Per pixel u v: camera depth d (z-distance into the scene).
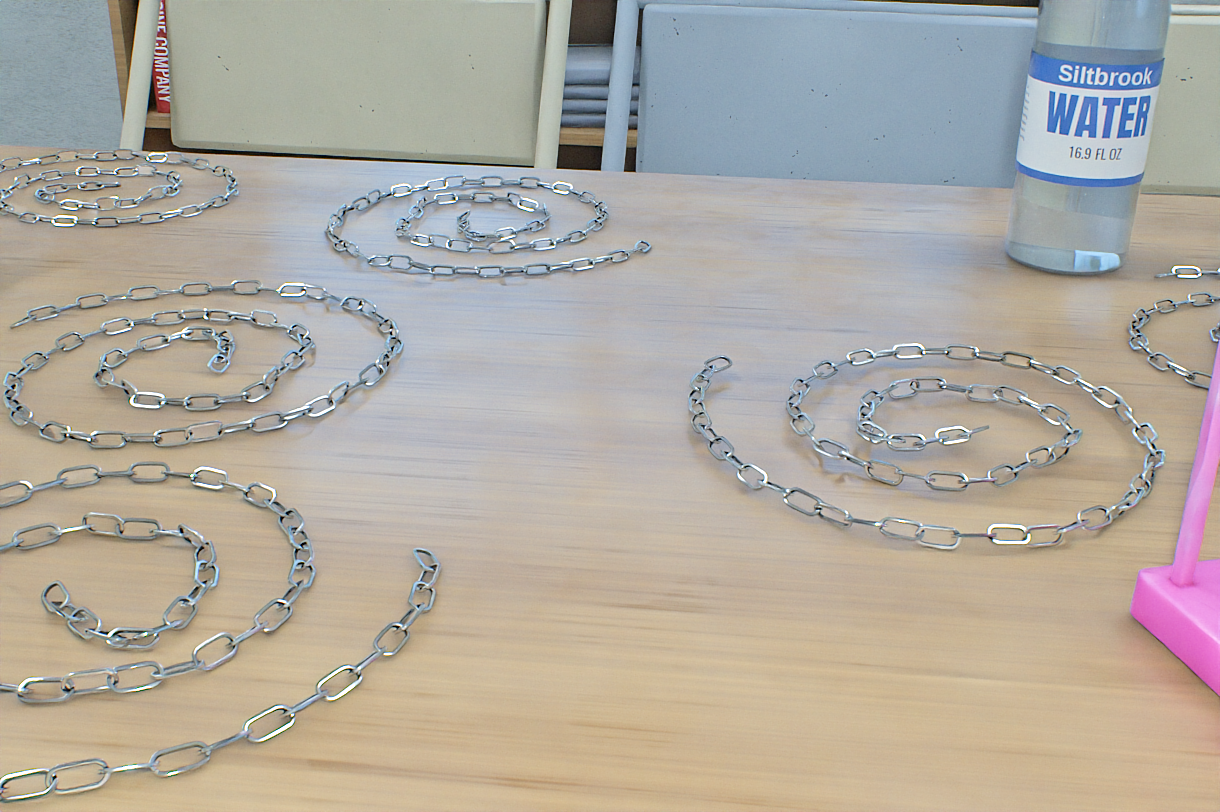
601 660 0.412
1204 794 0.361
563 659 0.412
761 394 0.593
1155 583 0.423
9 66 2.589
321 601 0.439
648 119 1.356
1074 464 0.536
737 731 0.382
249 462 0.527
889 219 0.836
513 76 1.392
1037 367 0.616
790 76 1.325
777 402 0.586
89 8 2.528
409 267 0.732
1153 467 0.521
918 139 1.322
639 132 1.363
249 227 0.801
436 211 0.836
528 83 1.392
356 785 0.359
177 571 0.454
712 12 1.322
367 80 1.414
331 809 0.350
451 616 0.432
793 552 0.471
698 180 0.911
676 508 0.499
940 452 0.544
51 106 2.613
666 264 0.751
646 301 0.697
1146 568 0.432
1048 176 0.727
